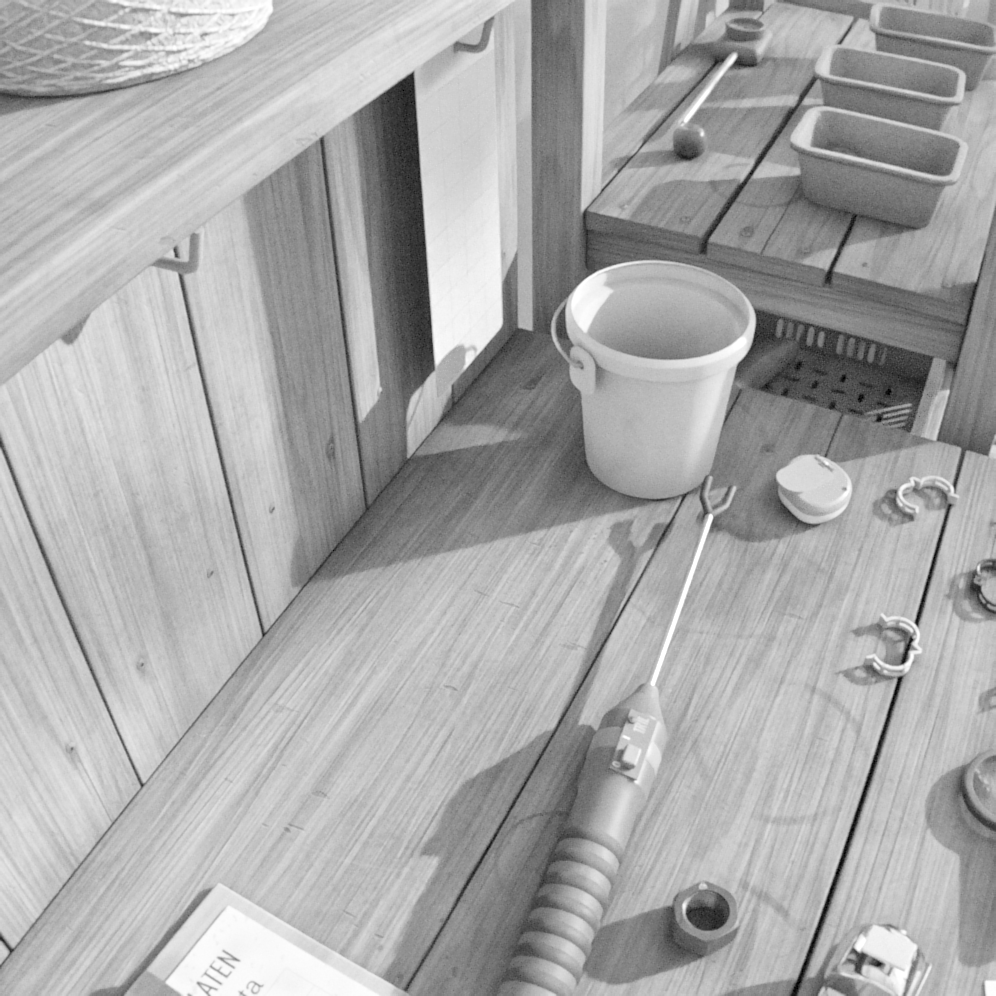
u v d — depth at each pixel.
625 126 1.043
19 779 0.539
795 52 1.187
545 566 0.770
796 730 0.665
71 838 0.592
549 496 0.820
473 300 0.807
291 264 0.639
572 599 0.747
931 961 0.551
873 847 0.604
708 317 0.808
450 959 0.564
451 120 0.700
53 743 0.559
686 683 0.694
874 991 0.501
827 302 0.884
